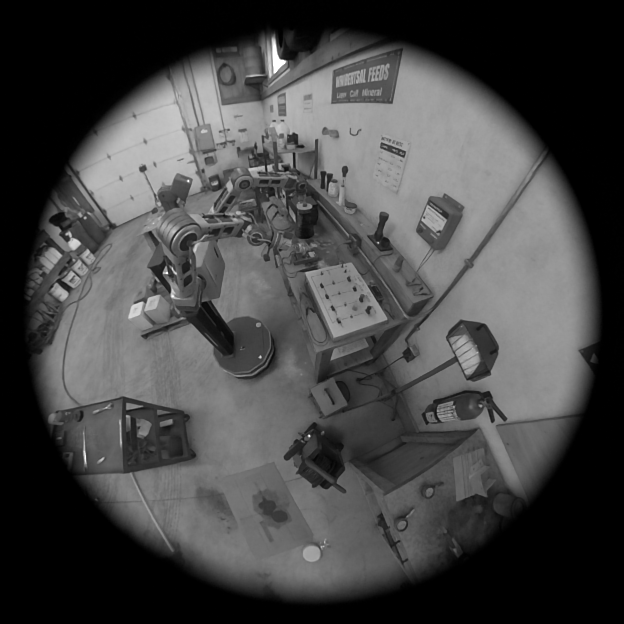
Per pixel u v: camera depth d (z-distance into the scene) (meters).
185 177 0.499
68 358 1.550
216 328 1.229
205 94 2.288
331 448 0.909
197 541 0.814
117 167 2.562
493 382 0.590
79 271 2.416
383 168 0.873
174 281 0.521
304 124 1.532
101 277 2.463
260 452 1.320
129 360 1.657
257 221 3.079
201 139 3.019
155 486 1.013
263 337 1.624
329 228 1.424
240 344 1.583
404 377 1.349
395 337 1.366
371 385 1.652
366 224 1.159
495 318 0.553
